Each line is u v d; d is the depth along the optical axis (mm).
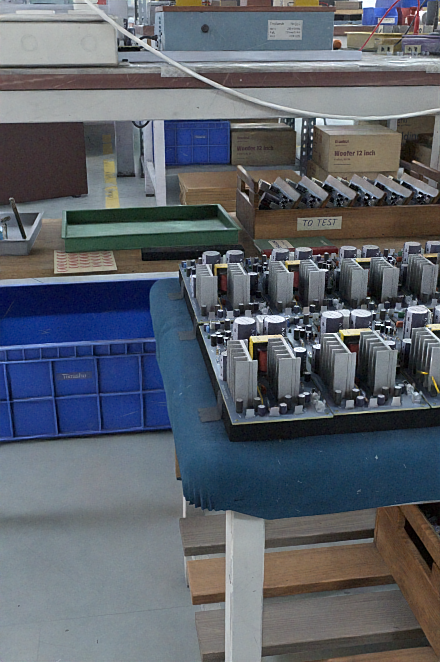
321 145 3582
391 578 996
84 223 1782
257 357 675
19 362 1500
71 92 1046
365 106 1115
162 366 806
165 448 1556
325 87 1096
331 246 1572
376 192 1695
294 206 1637
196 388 704
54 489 1420
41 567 1217
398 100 1119
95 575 1200
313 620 916
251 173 3644
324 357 661
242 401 611
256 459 604
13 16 999
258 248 1588
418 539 1041
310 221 1643
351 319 711
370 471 613
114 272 1493
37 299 1856
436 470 622
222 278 873
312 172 3724
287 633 897
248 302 828
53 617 1115
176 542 1276
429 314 790
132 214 1801
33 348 1494
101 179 4193
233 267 847
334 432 626
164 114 1076
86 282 1859
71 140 3644
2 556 1242
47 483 1438
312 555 1027
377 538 1034
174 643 1069
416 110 1129
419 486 627
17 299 1849
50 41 1018
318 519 1102
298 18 1485
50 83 1033
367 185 1754
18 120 1049
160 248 1537
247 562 657
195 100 1075
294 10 1477
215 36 1475
